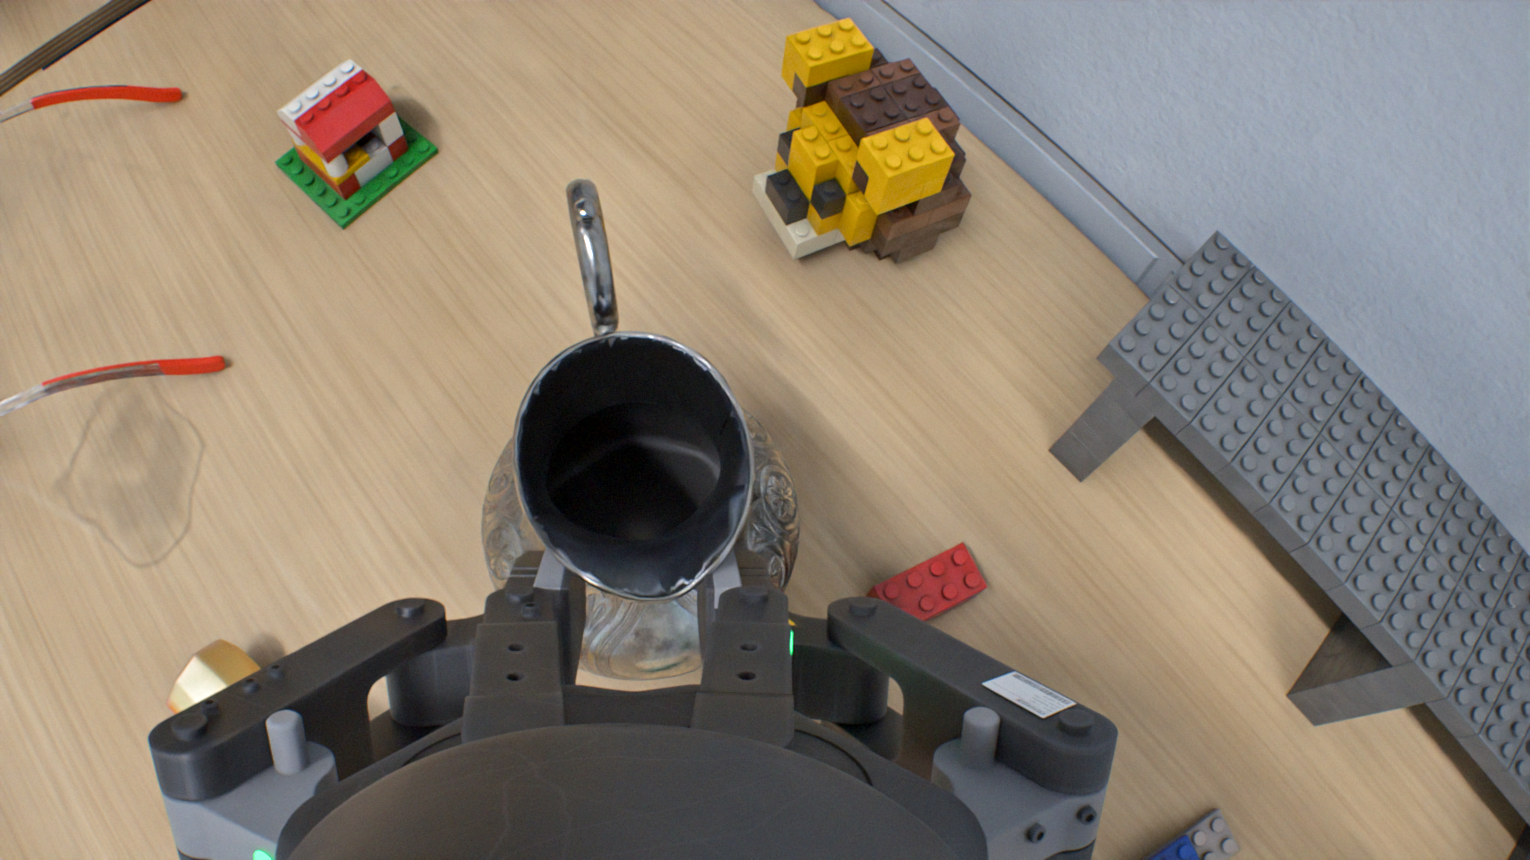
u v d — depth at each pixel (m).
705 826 0.061
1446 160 0.210
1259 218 0.278
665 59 0.367
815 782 0.071
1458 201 0.214
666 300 0.324
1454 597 0.232
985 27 0.323
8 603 0.265
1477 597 0.232
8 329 0.302
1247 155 0.267
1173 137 0.287
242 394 0.300
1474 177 0.205
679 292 0.326
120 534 0.278
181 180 0.332
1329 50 0.220
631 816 0.060
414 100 0.352
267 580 0.277
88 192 0.328
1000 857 0.111
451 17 0.370
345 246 0.324
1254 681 0.287
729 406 0.209
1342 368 0.257
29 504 0.278
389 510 0.289
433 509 0.291
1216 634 0.293
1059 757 0.116
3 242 0.317
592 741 0.070
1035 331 0.330
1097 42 0.287
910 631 0.151
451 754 0.070
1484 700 0.220
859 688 0.156
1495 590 0.233
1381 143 0.224
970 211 0.348
